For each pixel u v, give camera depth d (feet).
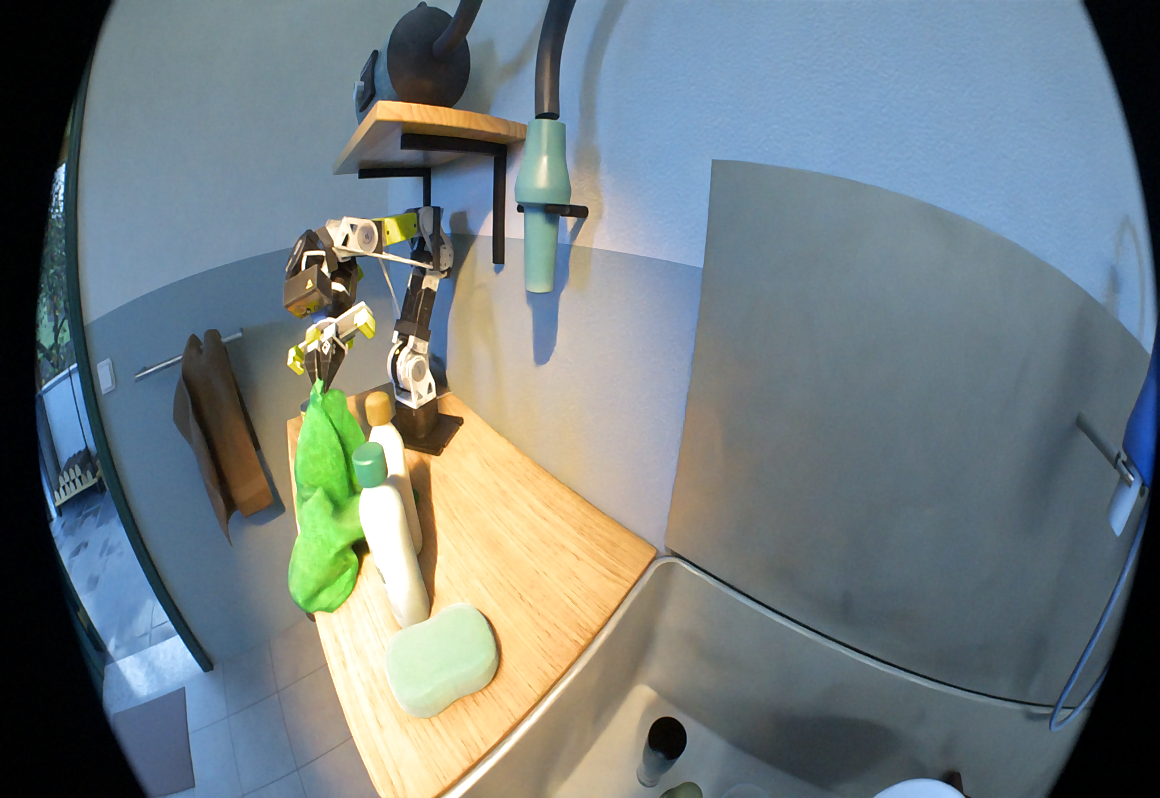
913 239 0.667
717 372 1.197
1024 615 0.347
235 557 2.147
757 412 1.119
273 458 2.625
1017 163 0.350
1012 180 0.381
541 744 0.897
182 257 1.403
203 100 1.163
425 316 2.050
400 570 0.950
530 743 0.827
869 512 0.876
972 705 0.449
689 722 1.546
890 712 0.762
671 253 1.269
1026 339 0.414
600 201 1.435
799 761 1.096
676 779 1.258
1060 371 0.302
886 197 0.701
